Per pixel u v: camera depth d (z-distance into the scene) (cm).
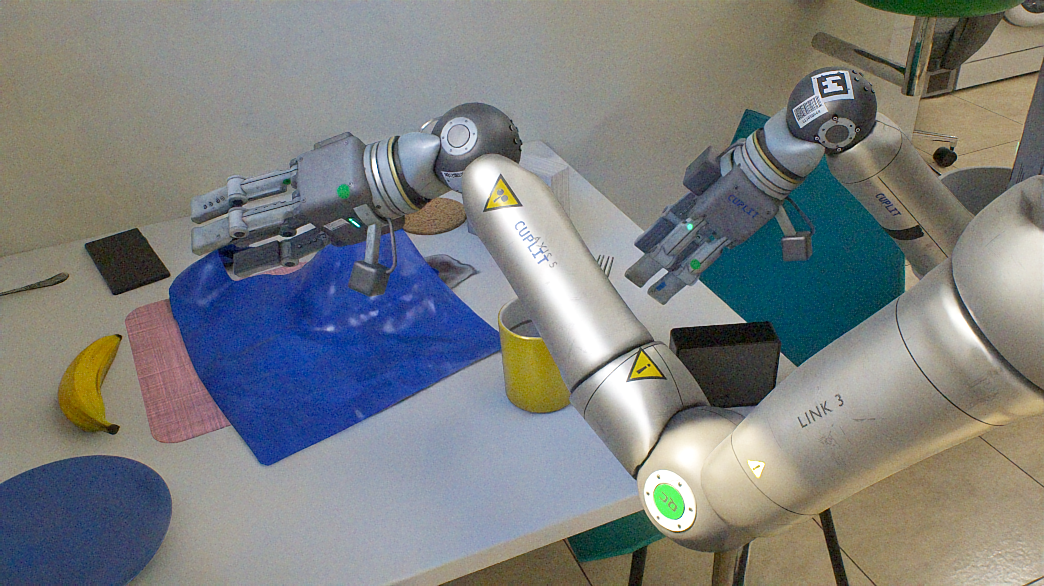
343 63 127.2
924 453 48.4
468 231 120.7
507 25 134.2
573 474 82.5
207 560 76.0
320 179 71.1
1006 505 171.8
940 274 45.6
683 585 159.8
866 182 78.6
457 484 82.1
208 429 89.8
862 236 118.5
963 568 160.1
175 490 83.1
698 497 56.9
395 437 87.8
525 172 67.8
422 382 93.7
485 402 91.5
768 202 80.3
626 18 141.5
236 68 121.8
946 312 44.1
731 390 88.0
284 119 127.9
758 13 150.9
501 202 66.7
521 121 143.2
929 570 160.1
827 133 75.1
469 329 101.9
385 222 73.9
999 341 41.7
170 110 121.1
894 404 46.8
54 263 119.1
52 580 74.2
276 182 73.4
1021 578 157.8
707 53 150.8
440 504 80.2
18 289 112.4
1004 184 192.5
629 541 107.9
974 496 174.0
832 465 50.5
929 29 134.7
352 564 75.0
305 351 98.5
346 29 125.0
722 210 81.7
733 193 80.4
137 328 105.2
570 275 64.8
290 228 79.8
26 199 119.4
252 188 73.7
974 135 310.4
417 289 104.7
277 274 113.9
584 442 86.0
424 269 106.7
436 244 118.7
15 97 112.9
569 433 87.1
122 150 121.2
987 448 184.7
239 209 73.0
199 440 88.7
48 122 115.8
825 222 125.1
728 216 82.0
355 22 125.0
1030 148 57.1
